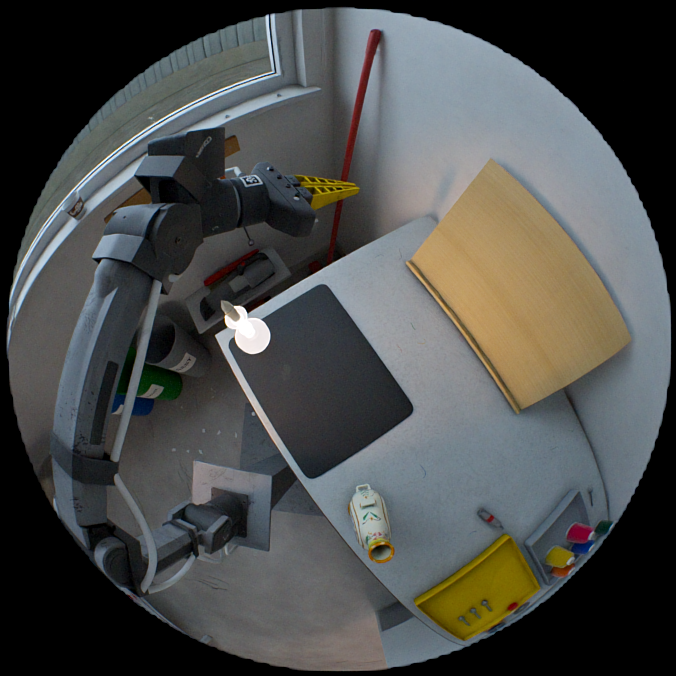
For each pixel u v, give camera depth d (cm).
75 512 9.6
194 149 17.6
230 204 24.1
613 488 44.4
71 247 55.6
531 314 48.2
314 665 77.9
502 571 44.0
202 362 130.8
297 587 106.4
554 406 56.8
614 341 34.7
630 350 34.2
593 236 33.5
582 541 35.6
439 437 55.7
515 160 39.8
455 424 56.4
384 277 66.5
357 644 90.3
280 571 109.4
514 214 43.7
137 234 15.6
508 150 39.6
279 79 59.9
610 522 35.3
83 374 13.0
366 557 47.9
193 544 27.3
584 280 37.2
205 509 37.4
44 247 48.1
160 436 129.6
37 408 81.7
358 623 97.5
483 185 46.0
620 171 17.5
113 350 15.1
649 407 29.3
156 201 19.9
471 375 59.5
